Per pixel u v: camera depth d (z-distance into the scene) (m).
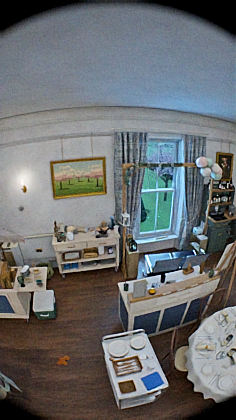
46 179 3.469
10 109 2.058
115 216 4.045
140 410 1.394
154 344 2.430
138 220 4.397
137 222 4.401
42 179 3.451
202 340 1.701
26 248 3.907
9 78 0.902
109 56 0.809
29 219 3.685
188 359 1.602
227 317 1.883
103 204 3.914
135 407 1.447
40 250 3.991
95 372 2.002
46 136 3.161
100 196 3.836
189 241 4.638
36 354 2.184
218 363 1.358
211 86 1.210
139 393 1.066
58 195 3.616
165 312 2.296
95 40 0.592
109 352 1.540
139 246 4.616
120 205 3.851
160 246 4.763
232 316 1.907
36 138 3.130
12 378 1.674
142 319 2.244
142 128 3.352
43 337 2.509
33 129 3.050
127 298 2.182
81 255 3.907
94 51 0.725
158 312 2.257
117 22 0.430
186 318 2.516
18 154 3.158
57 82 1.266
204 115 3.383
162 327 2.455
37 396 1.493
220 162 4.099
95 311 3.102
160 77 1.202
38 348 2.295
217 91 1.324
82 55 0.768
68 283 3.752
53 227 3.866
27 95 1.522
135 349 1.591
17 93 1.352
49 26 0.403
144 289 2.108
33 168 3.331
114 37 0.567
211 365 1.352
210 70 0.846
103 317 2.979
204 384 1.164
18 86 1.145
